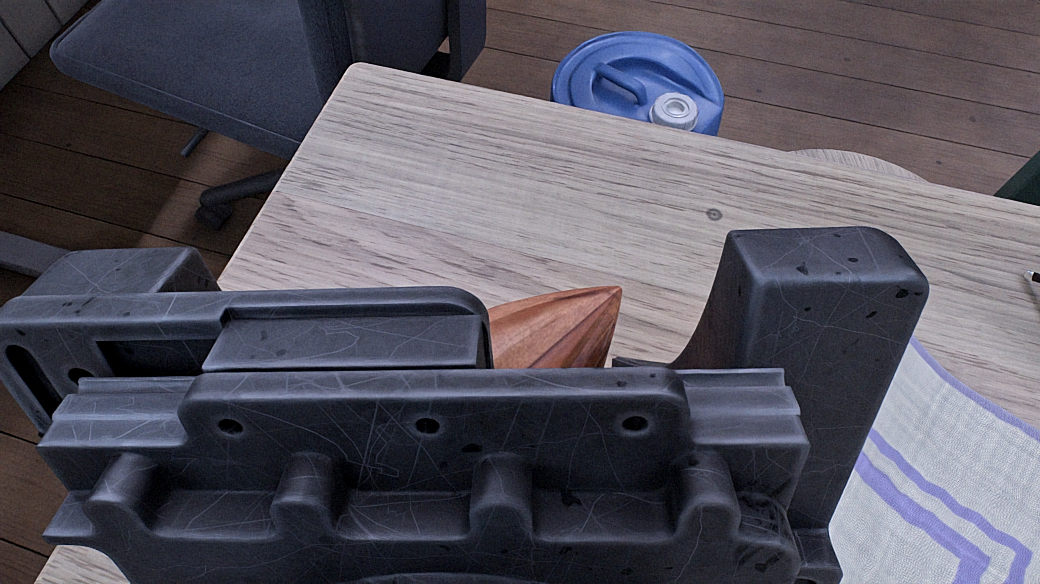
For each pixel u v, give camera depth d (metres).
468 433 0.064
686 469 0.063
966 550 0.235
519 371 0.062
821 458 0.091
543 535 0.065
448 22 0.746
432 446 0.065
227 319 0.073
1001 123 1.343
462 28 0.751
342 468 0.068
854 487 0.239
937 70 1.426
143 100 0.791
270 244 0.311
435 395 0.061
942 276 0.297
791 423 0.064
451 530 0.066
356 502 0.069
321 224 0.316
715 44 1.476
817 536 0.100
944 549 0.235
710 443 0.063
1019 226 0.311
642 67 0.972
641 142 0.341
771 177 0.328
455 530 0.066
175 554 0.070
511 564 0.068
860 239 0.077
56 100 1.410
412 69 0.717
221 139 1.344
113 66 0.795
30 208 1.258
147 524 0.067
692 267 0.301
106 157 1.323
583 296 0.179
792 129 1.340
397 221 0.317
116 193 1.274
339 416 0.063
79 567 0.238
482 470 0.064
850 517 0.235
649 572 0.067
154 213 1.248
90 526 0.069
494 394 0.060
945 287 0.294
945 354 0.277
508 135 0.345
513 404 0.061
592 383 0.060
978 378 0.271
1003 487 0.247
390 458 0.067
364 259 0.306
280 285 0.299
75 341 0.075
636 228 0.313
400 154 0.339
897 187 0.324
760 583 0.068
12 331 0.074
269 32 0.802
